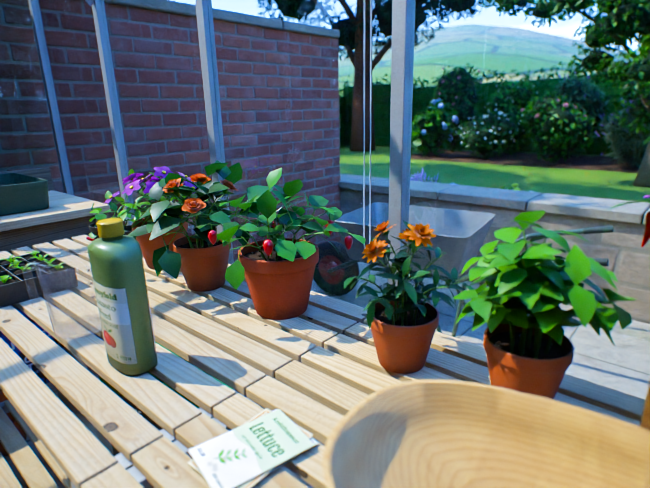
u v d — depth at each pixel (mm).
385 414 451
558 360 546
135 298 669
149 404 632
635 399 618
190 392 658
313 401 630
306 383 672
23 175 1730
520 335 634
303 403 626
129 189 1102
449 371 698
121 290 656
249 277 856
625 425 403
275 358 742
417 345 663
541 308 514
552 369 548
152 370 730
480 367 703
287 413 608
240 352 763
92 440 565
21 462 1168
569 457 425
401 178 865
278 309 865
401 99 827
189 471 512
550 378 557
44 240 1519
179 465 521
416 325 682
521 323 540
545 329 510
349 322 862
